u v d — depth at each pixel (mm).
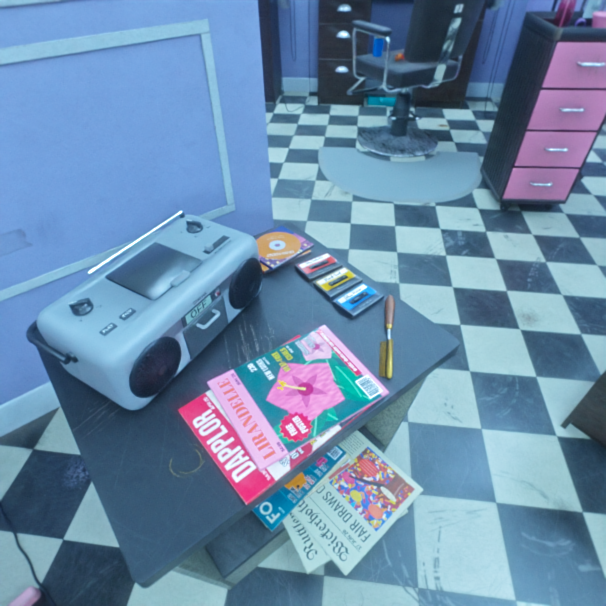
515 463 1237
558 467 1226
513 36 3359
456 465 1236
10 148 938
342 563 911
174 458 674
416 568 1043
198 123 1178
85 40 909
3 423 1306
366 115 3367
